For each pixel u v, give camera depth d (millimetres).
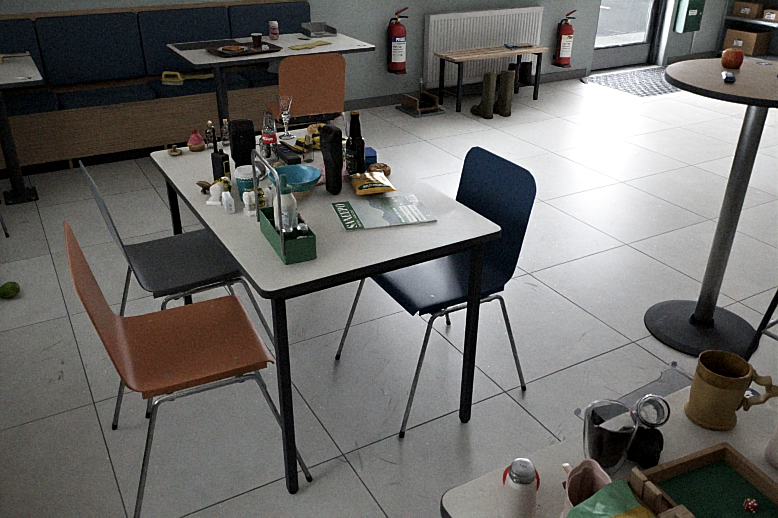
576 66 6905
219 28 4970
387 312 2993
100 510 2015
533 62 6476
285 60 3818
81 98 4382
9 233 3662
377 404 2447
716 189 4303
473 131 5340
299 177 2246
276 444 2264
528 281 3246
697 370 1249
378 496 2070
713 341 2773
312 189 2277
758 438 1237
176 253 2509
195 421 2360
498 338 2821
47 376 2575
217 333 2042
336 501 2052
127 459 2198
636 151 4944
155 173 4473
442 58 5831
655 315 2952
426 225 2033
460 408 2347
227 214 2092
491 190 2402
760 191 4280
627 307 3045
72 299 3068
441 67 5873
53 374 2586
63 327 2868
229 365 1902
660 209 4017
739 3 7527
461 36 5959
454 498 1107
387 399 2472
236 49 4216
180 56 4210
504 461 2204
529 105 6028
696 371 1254
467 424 2358
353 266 1803
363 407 2432
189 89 4649
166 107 4639
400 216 2077
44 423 2345
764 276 3307
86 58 4613
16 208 3955
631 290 3178
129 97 4481
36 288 3151
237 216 2080
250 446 2255
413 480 2129
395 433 2315
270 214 1980
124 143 4599
